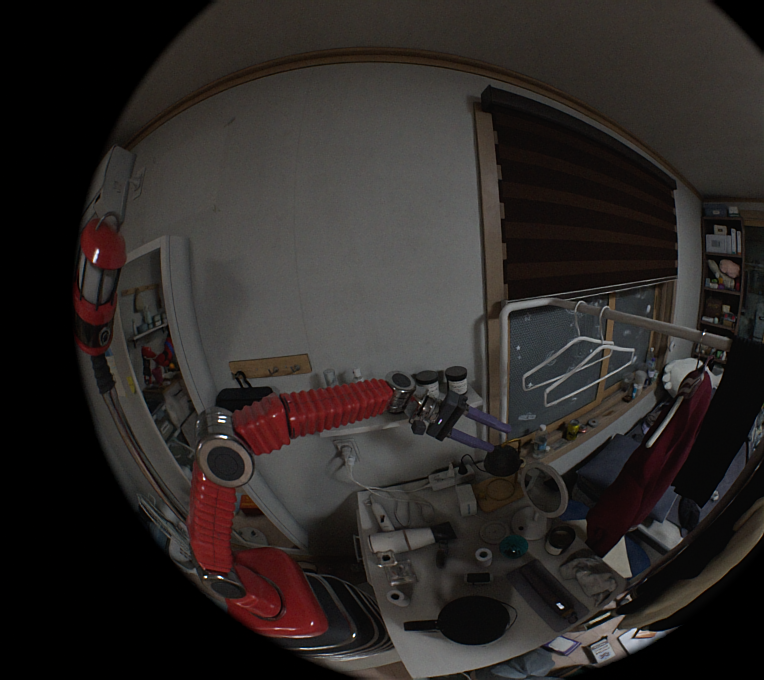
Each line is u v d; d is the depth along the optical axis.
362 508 0.588
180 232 0.351
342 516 0.678
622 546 0.506
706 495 0.200
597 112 0.827
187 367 0.336
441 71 0.582
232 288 0.469
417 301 0.688
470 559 0.415
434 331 0.721
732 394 0.219
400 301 0.669
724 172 0.922
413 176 0.626
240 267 0.473
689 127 0.654
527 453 1.073
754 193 0.928
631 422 1.454
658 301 1.520
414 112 0.586
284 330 0.551
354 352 0.638
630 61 0.409
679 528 0.452
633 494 0.243
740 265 1.354
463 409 0.490
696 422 0.379
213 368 0.454
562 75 0.616
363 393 0.433
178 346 0.312
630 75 0.489
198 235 0.390
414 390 0.518
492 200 0.712
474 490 0.685
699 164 1.008
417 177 0.630
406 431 0.734
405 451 0.744
